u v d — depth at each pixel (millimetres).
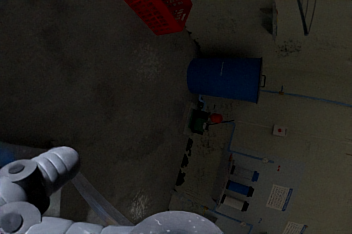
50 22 541
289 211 1223
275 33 1032
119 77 1007
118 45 942
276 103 1658
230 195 1648
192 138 2141
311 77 1462
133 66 1094
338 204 886
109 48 890
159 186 1709
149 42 1181
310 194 1159
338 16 588
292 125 1495
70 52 685
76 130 799
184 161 2105
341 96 1187
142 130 1306
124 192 1218
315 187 1151
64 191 744
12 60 430
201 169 1949
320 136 1265
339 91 1212
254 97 1438
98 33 798
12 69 441
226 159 1805
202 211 1769
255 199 1482
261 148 1629
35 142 591
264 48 1485
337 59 1011
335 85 1255
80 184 399
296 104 1519
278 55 1494
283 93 1598
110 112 995
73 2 604
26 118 542
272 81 1742
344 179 946
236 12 1137
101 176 993
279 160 1471
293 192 1275
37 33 503
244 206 1397
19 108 504
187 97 1914
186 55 1716
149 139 1409
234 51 1762
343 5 460
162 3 845
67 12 599
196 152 2053
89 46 772
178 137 1894
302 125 1428
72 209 788
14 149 382
